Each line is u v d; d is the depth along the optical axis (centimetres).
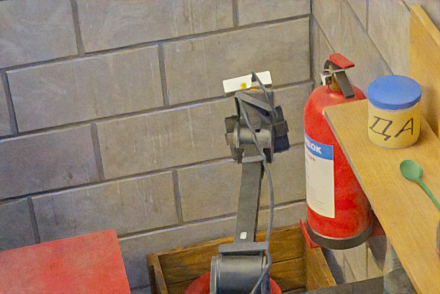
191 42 320.7
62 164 333.5
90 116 326.8
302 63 331.8
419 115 230.1
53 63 315.8
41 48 312.3
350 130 236.6
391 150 230.7
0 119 321.4
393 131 228.2
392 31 257.2
